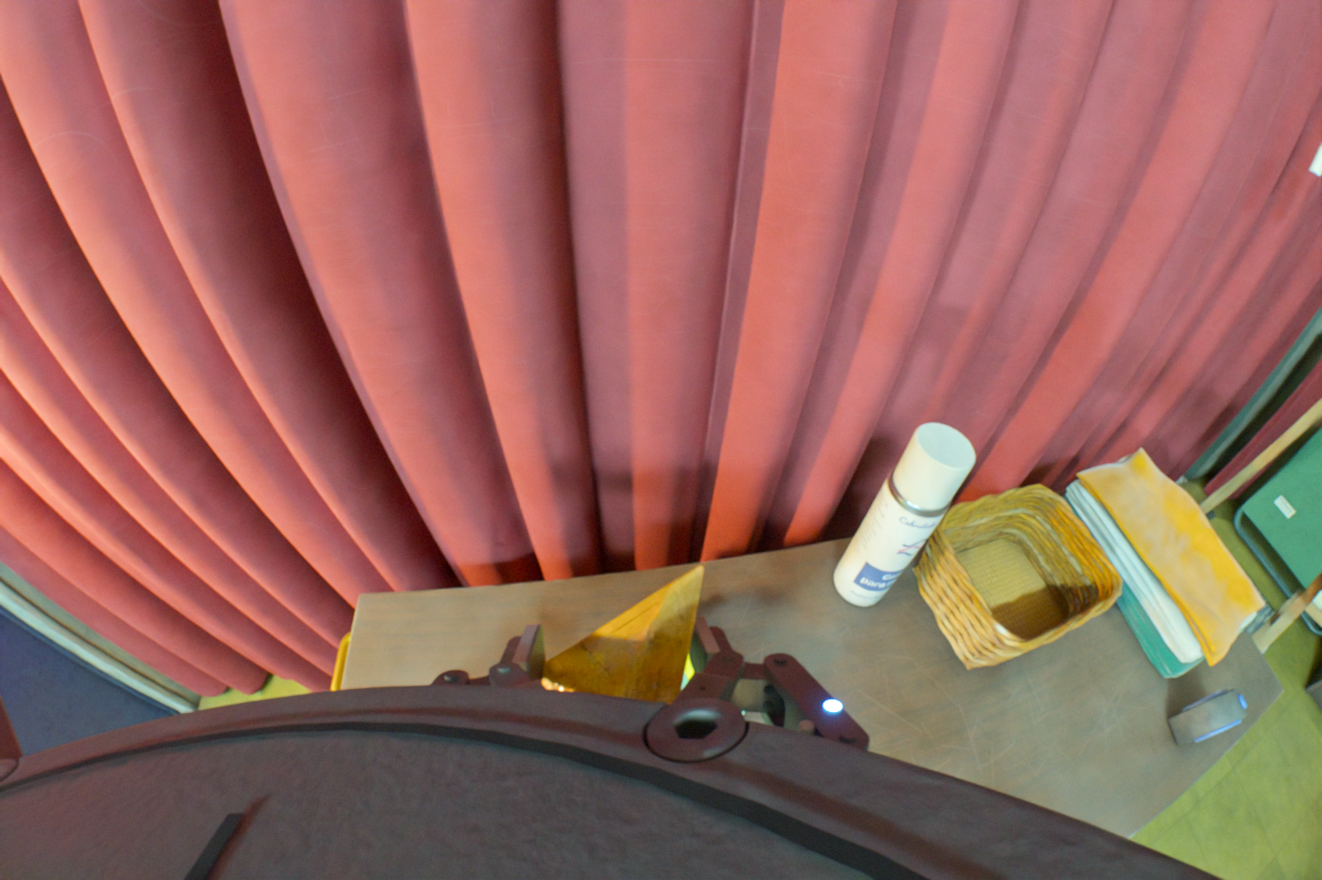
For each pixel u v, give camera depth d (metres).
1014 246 0.377
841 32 0.237
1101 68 0.280
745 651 0.412
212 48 0.202
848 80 0.258
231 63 0.224
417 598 0.440
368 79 0.240
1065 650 0.386
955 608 0.389
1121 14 0.239
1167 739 0.297
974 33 0.233
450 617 0.428
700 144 0.305
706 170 0.321
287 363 0.350
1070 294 0.454
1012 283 0.461
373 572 0.636
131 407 0.341
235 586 0.585
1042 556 0.451
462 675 0.150
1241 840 0.542
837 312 0.454
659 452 0.523
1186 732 0.281
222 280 0.275
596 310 0.414
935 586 0.421
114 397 0.322
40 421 0.331
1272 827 0.525
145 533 0.491
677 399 0.474
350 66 0.226
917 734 0.347
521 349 0.375
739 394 0.489
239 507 0.497
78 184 0.200
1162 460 0.824
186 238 0.241
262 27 0.186
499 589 0.454
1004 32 0.228
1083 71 0.256
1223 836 0.569
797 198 0.327
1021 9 0.246
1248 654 0.336
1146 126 0.302
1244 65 0.212
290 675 0.809
